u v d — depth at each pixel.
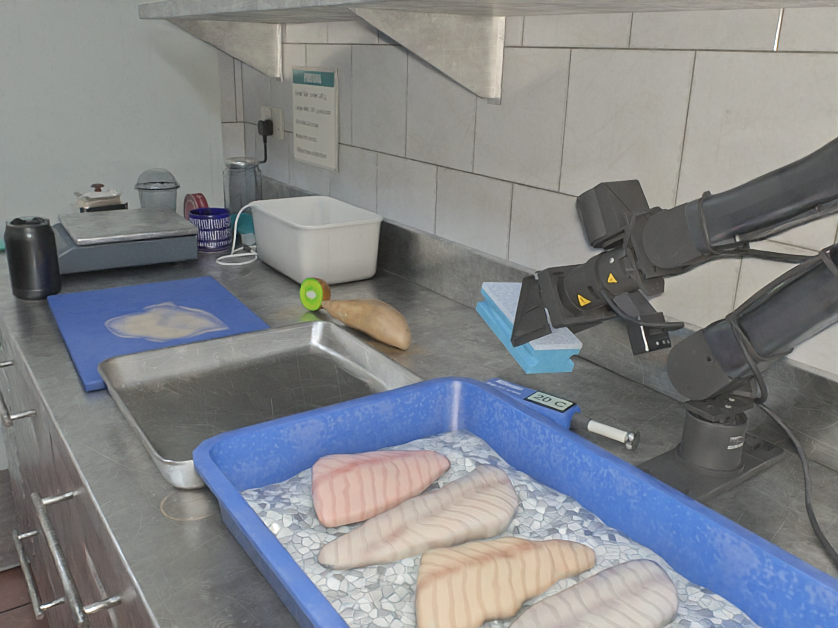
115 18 1.763
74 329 1.127
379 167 1.523
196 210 1.648
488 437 0.812
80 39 1.734
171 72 1.866
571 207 1.107
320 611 0.489
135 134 1.860
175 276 1.447
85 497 0.765
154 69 1.842
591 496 0.696
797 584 0.540
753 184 0.695
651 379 1.007
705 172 0.915
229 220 1.625
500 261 1.227
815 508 0.751
